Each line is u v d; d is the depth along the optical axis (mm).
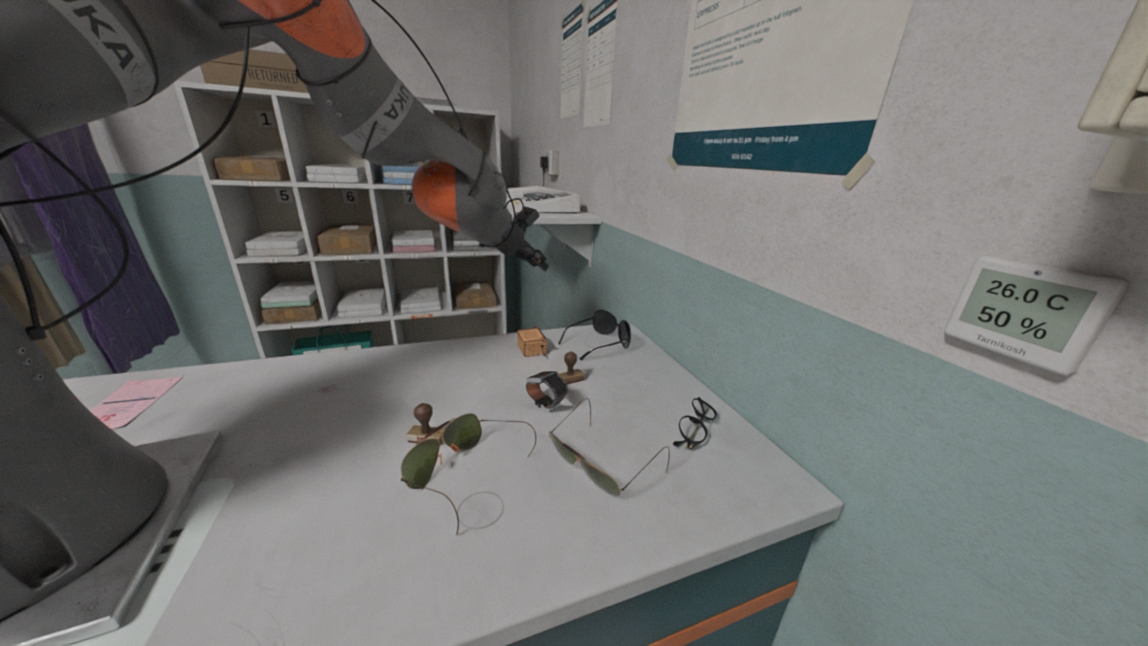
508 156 2322
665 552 440
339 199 2095
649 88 872
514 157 2261
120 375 703
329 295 2035
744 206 642
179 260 1962
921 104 402
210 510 458
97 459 396
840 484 529
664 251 879
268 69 1580
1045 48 319
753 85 599
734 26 623
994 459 375
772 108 571
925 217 408
